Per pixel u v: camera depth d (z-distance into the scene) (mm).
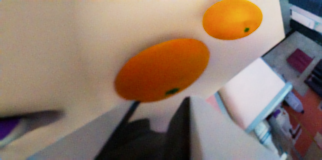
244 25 87
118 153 89
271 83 923
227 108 801
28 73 57
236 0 98
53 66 62
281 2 1688
